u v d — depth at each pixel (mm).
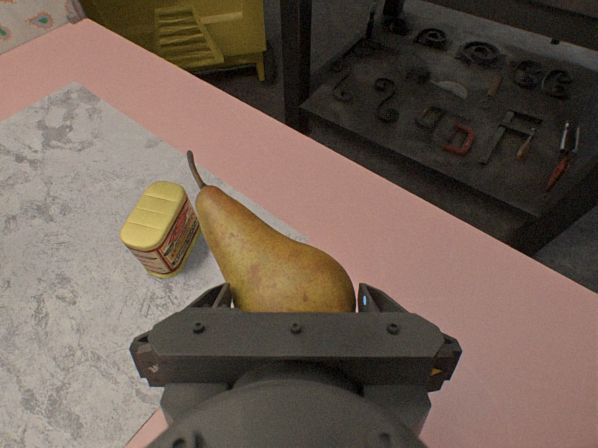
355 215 504
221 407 62
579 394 370
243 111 637
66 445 354
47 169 567
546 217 1078
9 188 547
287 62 1288
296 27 1153
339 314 138
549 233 1112
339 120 1366
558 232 1089
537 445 346
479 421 359
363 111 1392
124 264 467
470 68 1533
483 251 467
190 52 1559
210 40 1531
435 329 131
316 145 585
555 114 1355
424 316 420
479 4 801
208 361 138
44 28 799
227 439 58
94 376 390
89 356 402
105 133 611
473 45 1610
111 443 354
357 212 507
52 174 561
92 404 375
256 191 533
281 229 492
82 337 415
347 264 461
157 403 374
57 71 723
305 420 60
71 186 546
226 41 1569
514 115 1351
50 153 587
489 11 799
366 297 187
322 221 500
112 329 419
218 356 122
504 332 408
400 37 1684
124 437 357
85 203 526
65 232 498
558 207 1030
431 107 1374
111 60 740
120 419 366
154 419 367
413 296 435
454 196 1401
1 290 451
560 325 410
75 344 410
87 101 662
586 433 350
